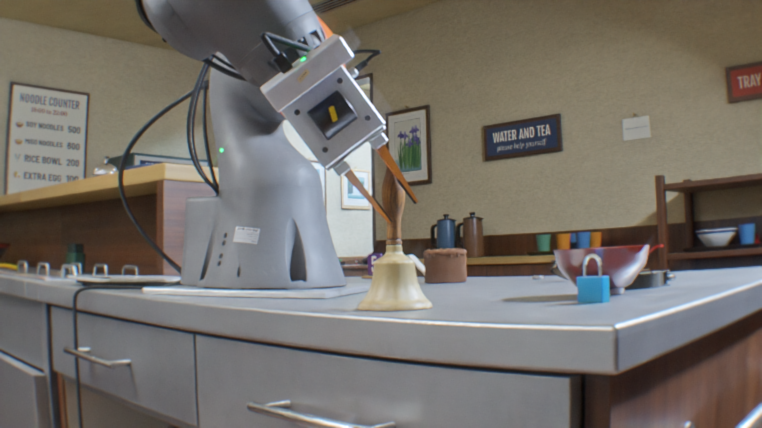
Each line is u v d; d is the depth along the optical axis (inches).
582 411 23.54
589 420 21.71
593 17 145.68
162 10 28.07
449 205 166.67
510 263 135.15
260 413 29.27
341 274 44.90
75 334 44.32
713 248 110.45
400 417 26.14
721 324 27.91
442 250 54.97
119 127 193.94
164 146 204.02
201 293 40.29
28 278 57.82
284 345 32.04
